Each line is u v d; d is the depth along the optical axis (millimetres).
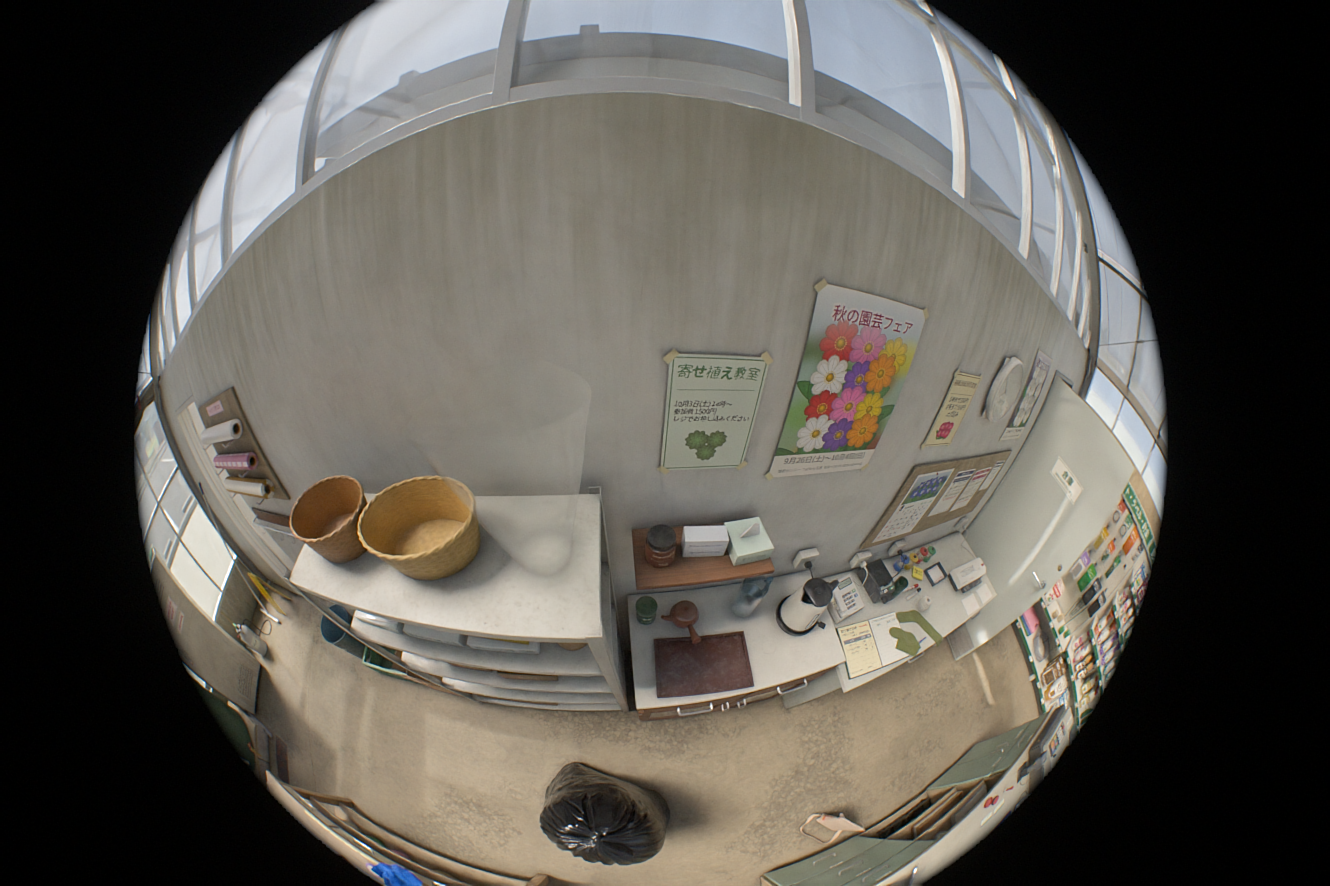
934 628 1007
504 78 258
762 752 1147
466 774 897
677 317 563
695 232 469
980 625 1155
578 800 649
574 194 410
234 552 920
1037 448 925
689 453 758
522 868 424
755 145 368
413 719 1076
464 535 528
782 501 924
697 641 976
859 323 582
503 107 283
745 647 986
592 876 465
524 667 663
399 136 272
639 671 934
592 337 571
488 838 559
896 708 1163
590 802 644
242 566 1013
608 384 634
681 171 400
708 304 552
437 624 460
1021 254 428
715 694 862
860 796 729
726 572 802
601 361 602
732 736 1252
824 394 691
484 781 894
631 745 1223
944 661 1306
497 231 427
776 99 322
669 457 759
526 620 500
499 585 550
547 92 299
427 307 481
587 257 480
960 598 1092
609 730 1291
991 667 1059
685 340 593
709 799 936
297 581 415
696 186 418
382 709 1040
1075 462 594
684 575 796
